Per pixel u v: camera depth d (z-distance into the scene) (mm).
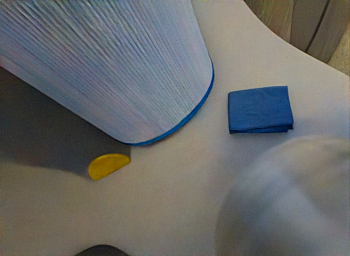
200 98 298
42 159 325
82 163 324
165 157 316
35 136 326
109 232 317
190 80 251
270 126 301
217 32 319
